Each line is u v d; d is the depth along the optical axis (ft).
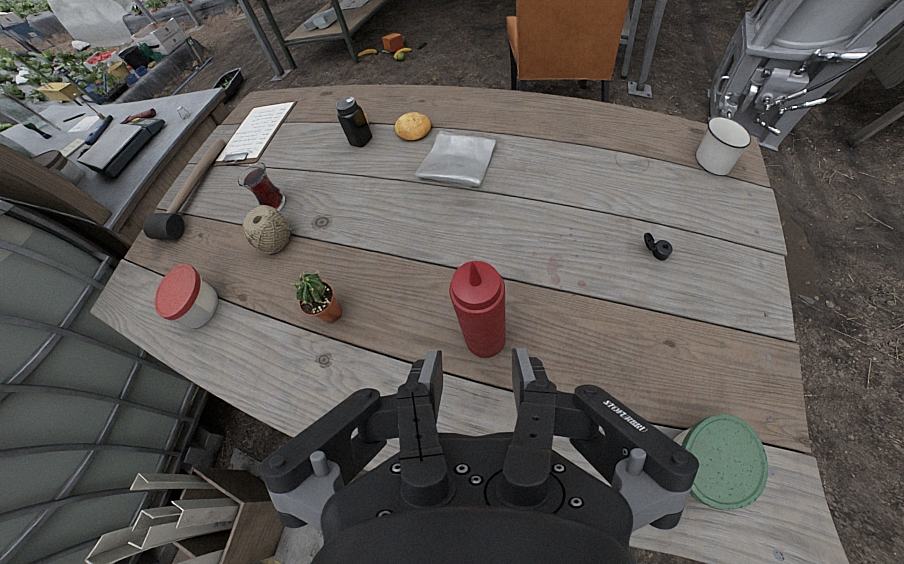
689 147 1.977
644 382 1.402
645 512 0.263
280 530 3.448
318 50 9.039
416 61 7.689
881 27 3.515
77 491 2.395
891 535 2.662
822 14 3.621
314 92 2.891
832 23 3.646
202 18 14.244
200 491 3.131
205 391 3.715
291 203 2.230
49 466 2.209
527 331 1.599
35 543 2.263
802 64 4.000
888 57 4.696
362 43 8.719
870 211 4.203
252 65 9.578
